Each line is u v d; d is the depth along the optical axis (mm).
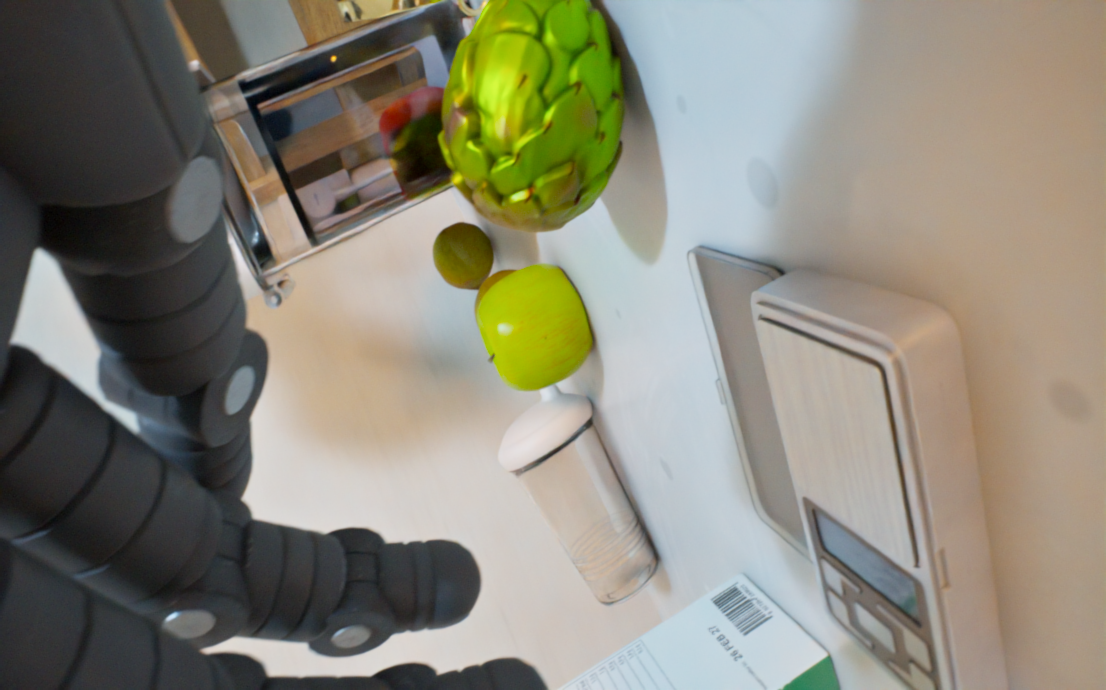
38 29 74
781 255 203
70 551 113
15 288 84
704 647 315
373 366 780
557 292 414
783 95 174
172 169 99
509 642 692
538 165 227
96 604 102
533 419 488
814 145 170
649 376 362
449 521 728
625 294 346
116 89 85
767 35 170
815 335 174
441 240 611
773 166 189
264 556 145
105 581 121
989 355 146
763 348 200
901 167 148
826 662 286
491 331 414
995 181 128
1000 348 143
